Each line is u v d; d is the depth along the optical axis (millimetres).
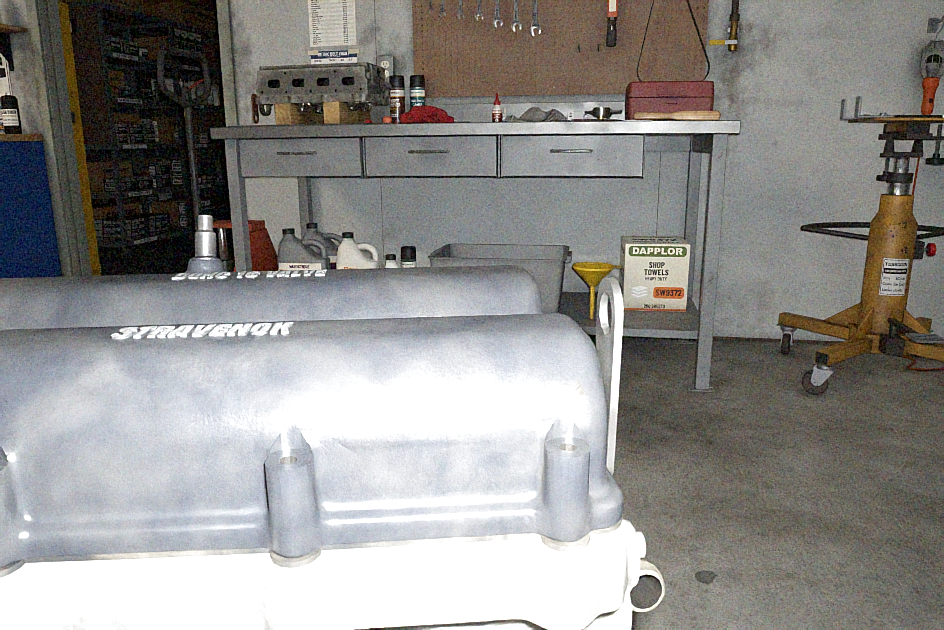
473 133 2243
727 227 2837
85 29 5044
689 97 2388
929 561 1357
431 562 312
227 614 309
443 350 323
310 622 302
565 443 309
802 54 2630
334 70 2501
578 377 320
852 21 2569
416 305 465
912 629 1164
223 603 308
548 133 2198
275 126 2366
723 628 1182
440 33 2847
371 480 310
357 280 477
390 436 307
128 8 5373
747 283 2875
